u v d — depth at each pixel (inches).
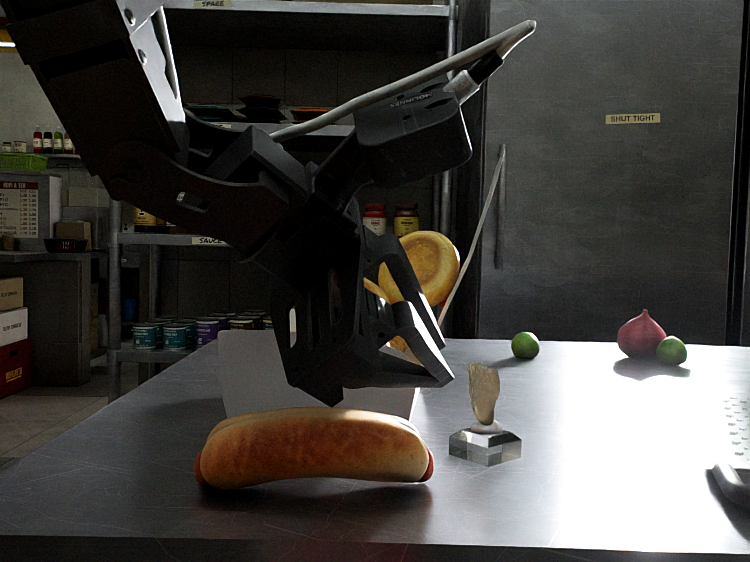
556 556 13.26
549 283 83.97
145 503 14.86
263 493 15.57
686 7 82.29
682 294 84.01
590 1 82.27
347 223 14.22
